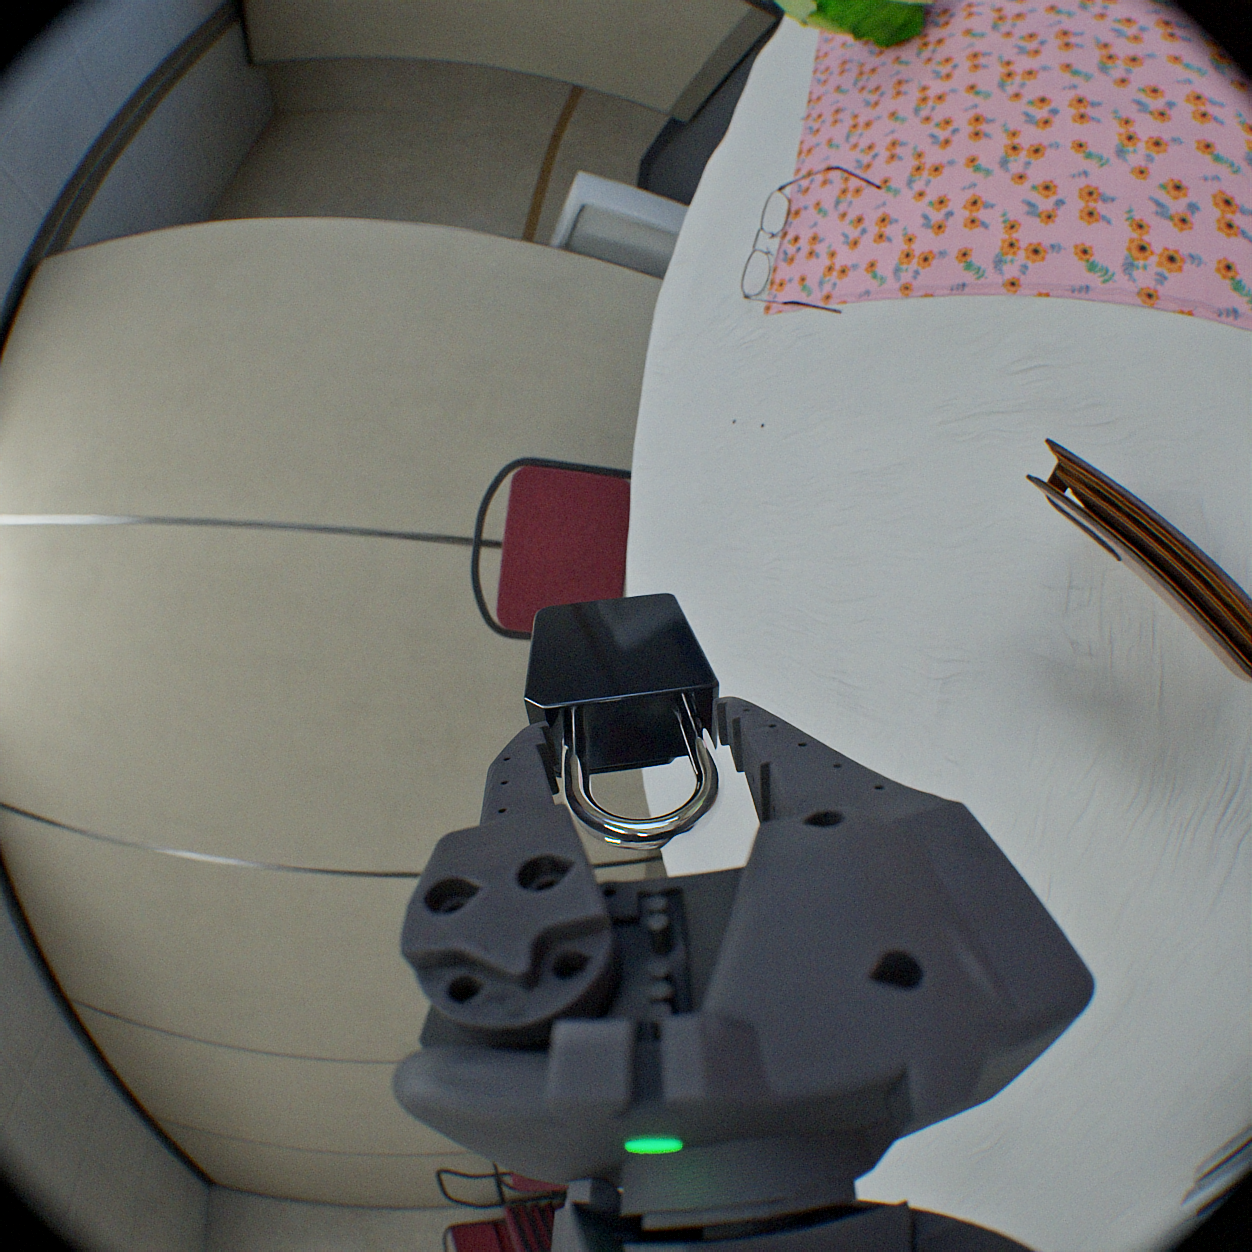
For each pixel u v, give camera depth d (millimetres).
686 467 554
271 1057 1174
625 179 2711
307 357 1131
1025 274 164
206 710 1117
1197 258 60
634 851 1712
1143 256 90
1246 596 52
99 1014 789
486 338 1336
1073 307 143
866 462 303
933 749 243
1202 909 73
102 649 941
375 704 1331
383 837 1364
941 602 247
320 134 1792
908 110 193
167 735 1060
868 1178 165
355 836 1328
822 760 76
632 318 1507
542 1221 1306
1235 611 62
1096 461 151
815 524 353
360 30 993
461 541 1387
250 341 1044
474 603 1420
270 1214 854
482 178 2340
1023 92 99
